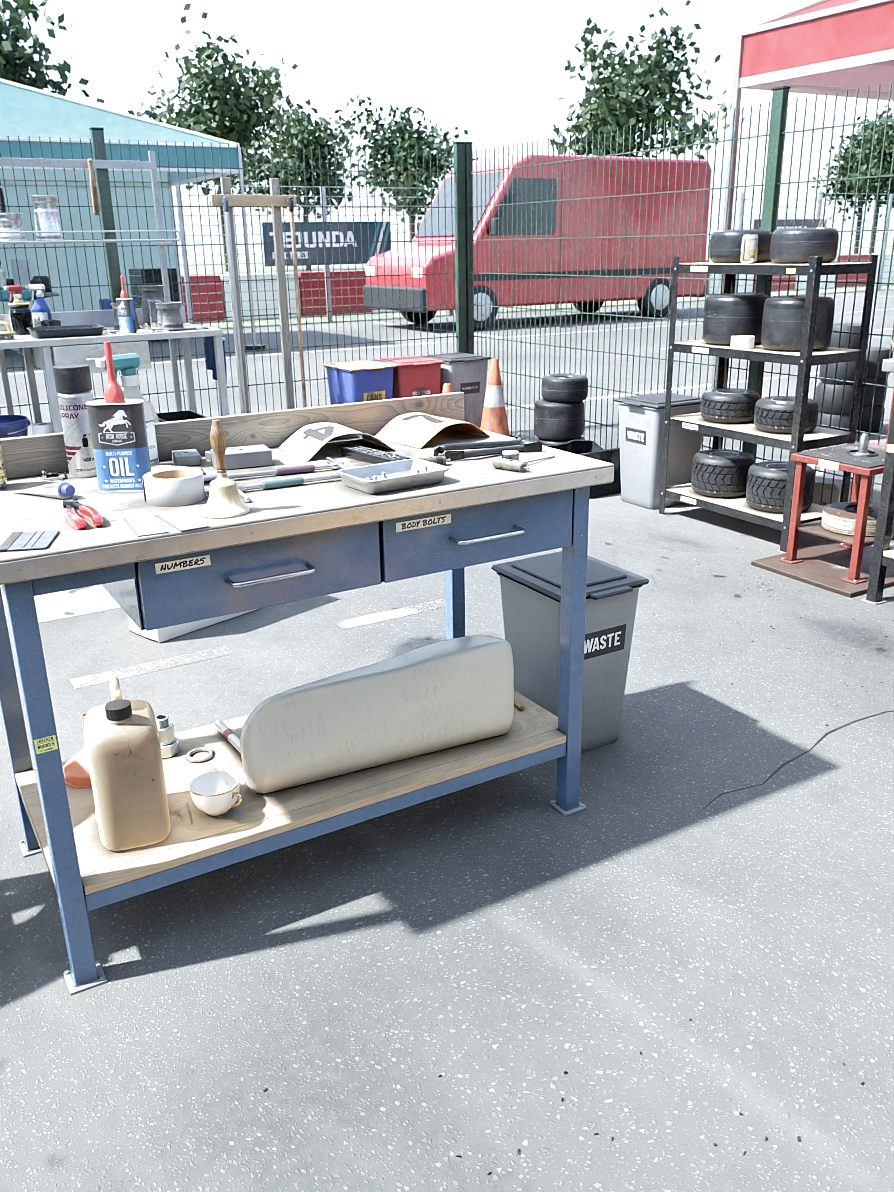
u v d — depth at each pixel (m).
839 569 3.902
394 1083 1.570
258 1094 1.554
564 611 2.159
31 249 13.850
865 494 3.639
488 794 2.389
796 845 2.166
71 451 1.970
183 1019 1.709
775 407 4.150
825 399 6.363
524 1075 1.581
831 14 5.433
